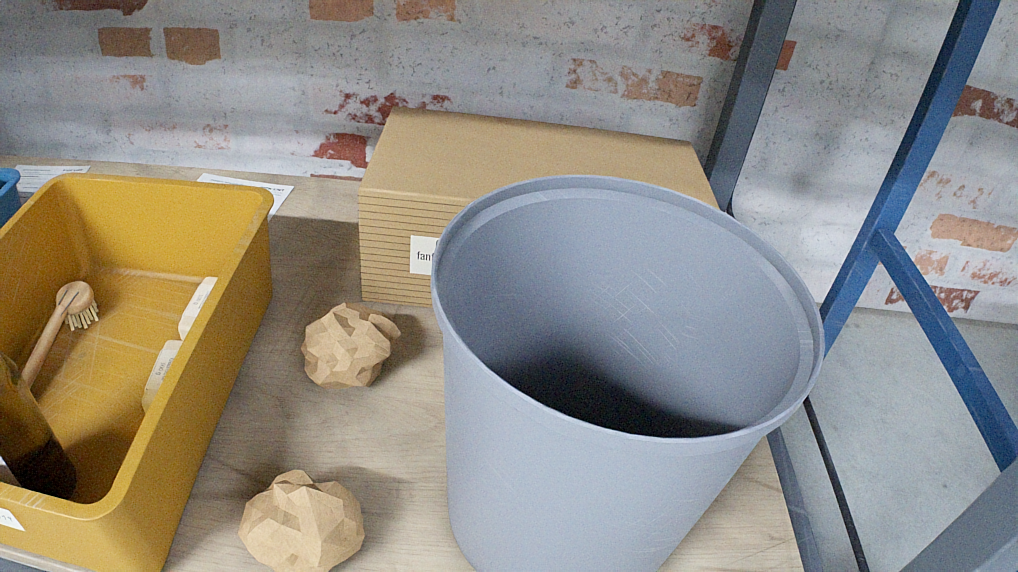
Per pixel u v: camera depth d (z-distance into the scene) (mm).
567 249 499
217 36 843
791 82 871
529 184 457
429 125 747
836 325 937
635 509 348
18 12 796
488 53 858
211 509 498
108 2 798
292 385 615
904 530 753
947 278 1088
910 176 767
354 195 885
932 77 697
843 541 738
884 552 726
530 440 329
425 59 865
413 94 901
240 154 969
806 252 1053
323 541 436
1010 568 314
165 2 803
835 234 1030
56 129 928
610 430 291
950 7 777
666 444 290
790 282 411
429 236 661
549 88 897
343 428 584
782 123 911
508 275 487
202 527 483
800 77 864
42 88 882
